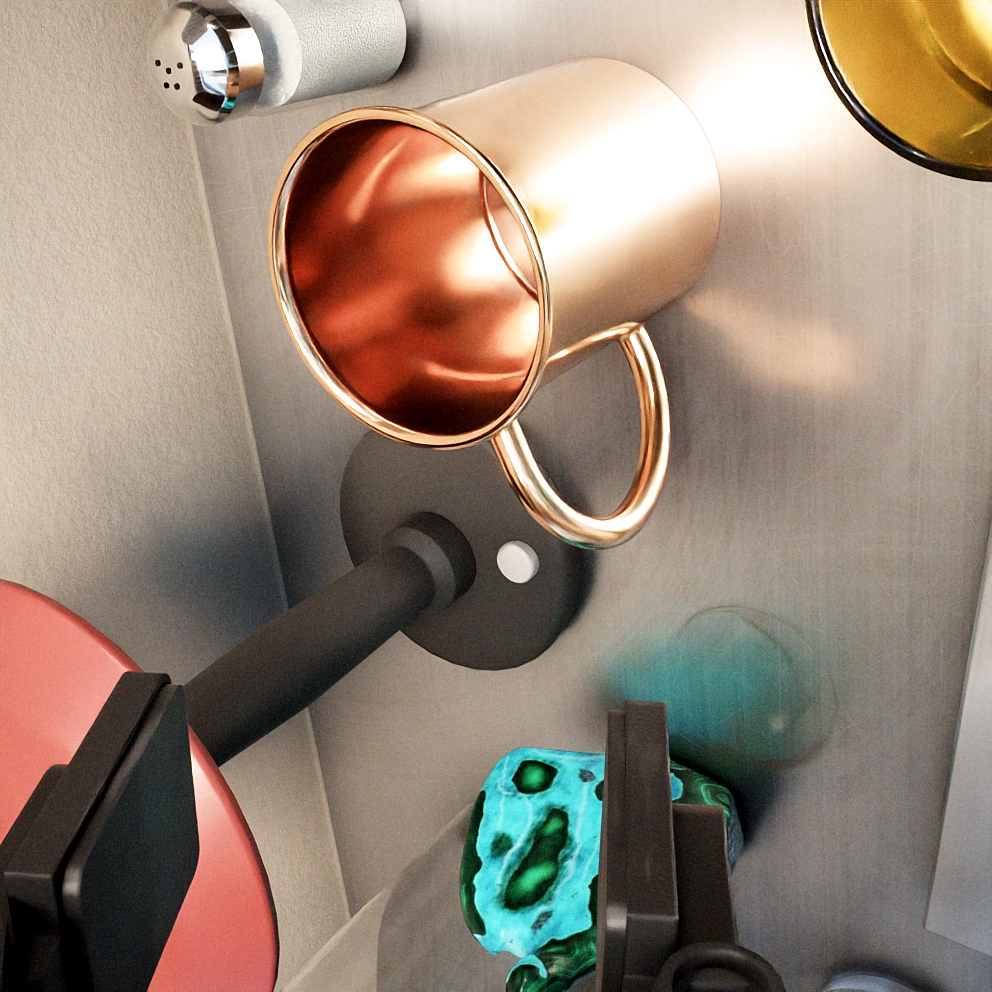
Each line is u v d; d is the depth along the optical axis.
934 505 0.390
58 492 0.471
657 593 0.460
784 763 0.458
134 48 0.473
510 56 0.410
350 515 0.511
